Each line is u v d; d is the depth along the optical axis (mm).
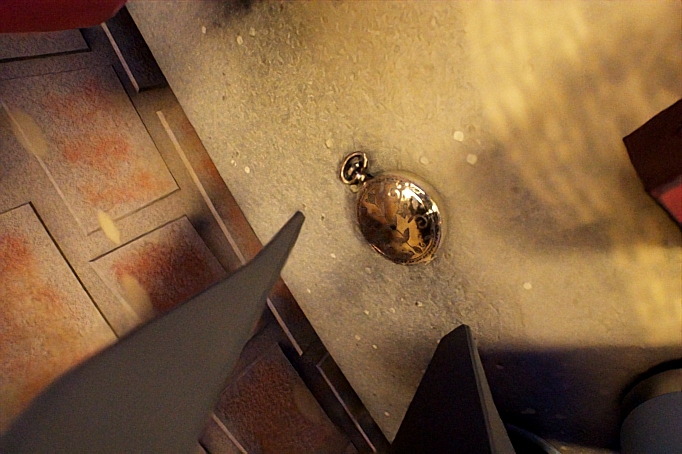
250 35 171
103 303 194
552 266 138
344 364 267
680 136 79
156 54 223
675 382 113
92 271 194
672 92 90
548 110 113
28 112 186
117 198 213
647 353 129
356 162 172
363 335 235
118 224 212
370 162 167
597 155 110
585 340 143
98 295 193
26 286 167
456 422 95
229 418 226
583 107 106
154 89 250
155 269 218
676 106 89
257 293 69
